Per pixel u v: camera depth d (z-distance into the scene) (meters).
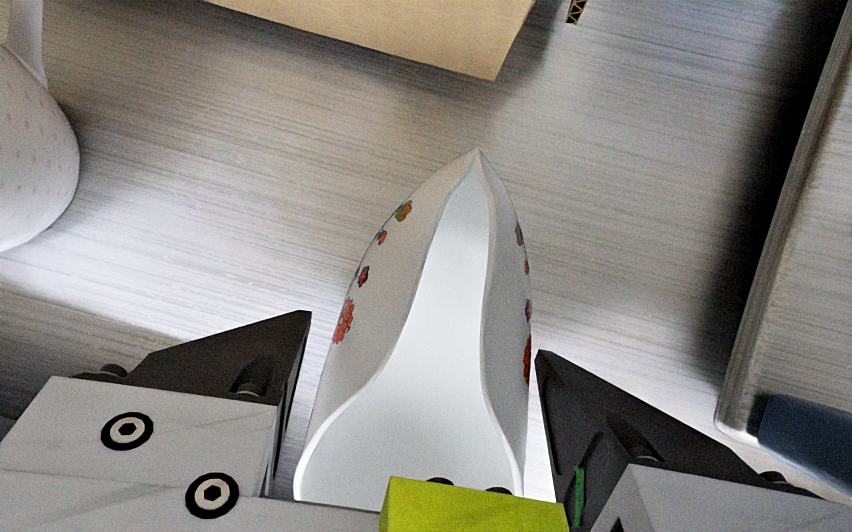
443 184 0.162
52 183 0.183
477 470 0.193
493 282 0.159
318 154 0.211
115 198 0.213
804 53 0.207
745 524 0.115
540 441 0.211
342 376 0.168
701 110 0.208
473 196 0.182
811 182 0.183
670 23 0.208
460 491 0.096
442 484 0.096
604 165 0.209
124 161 0.213
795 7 0.207
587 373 0.172
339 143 0.211
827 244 0.182
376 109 0.211
